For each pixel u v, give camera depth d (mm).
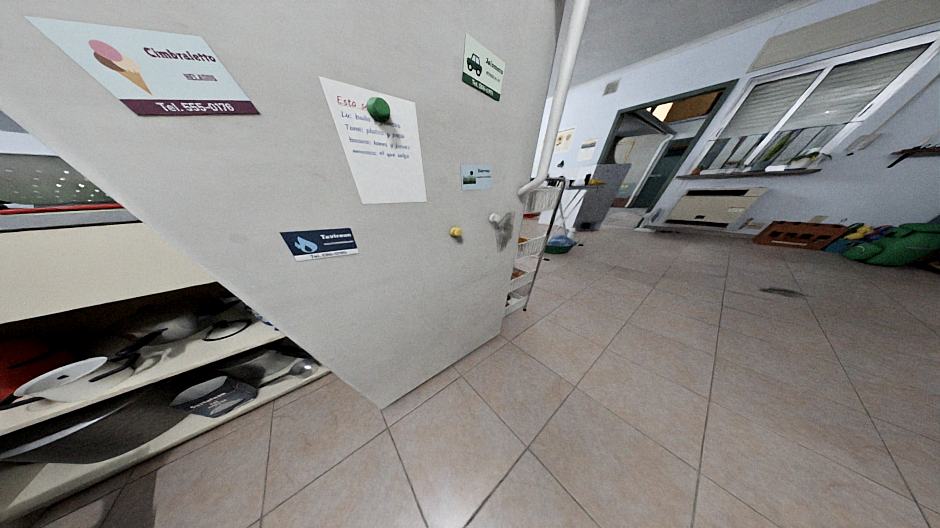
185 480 492
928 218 1574
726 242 2180
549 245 2052
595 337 902
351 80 183
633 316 1034
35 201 317
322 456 528
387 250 302
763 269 1508
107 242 290
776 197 2031
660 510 421
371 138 215
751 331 904
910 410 582
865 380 671
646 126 3814
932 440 516
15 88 108
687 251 1948
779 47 1686
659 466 487
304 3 147
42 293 280
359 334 360
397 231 295
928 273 1360
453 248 388
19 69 106
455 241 381
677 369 735
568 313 1076
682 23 1734
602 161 3001
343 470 500
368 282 312
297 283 249
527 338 910
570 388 680
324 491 466
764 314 1013
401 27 184
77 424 426
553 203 679
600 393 661
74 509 452
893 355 759
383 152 229
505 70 263
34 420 352
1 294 262
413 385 610
